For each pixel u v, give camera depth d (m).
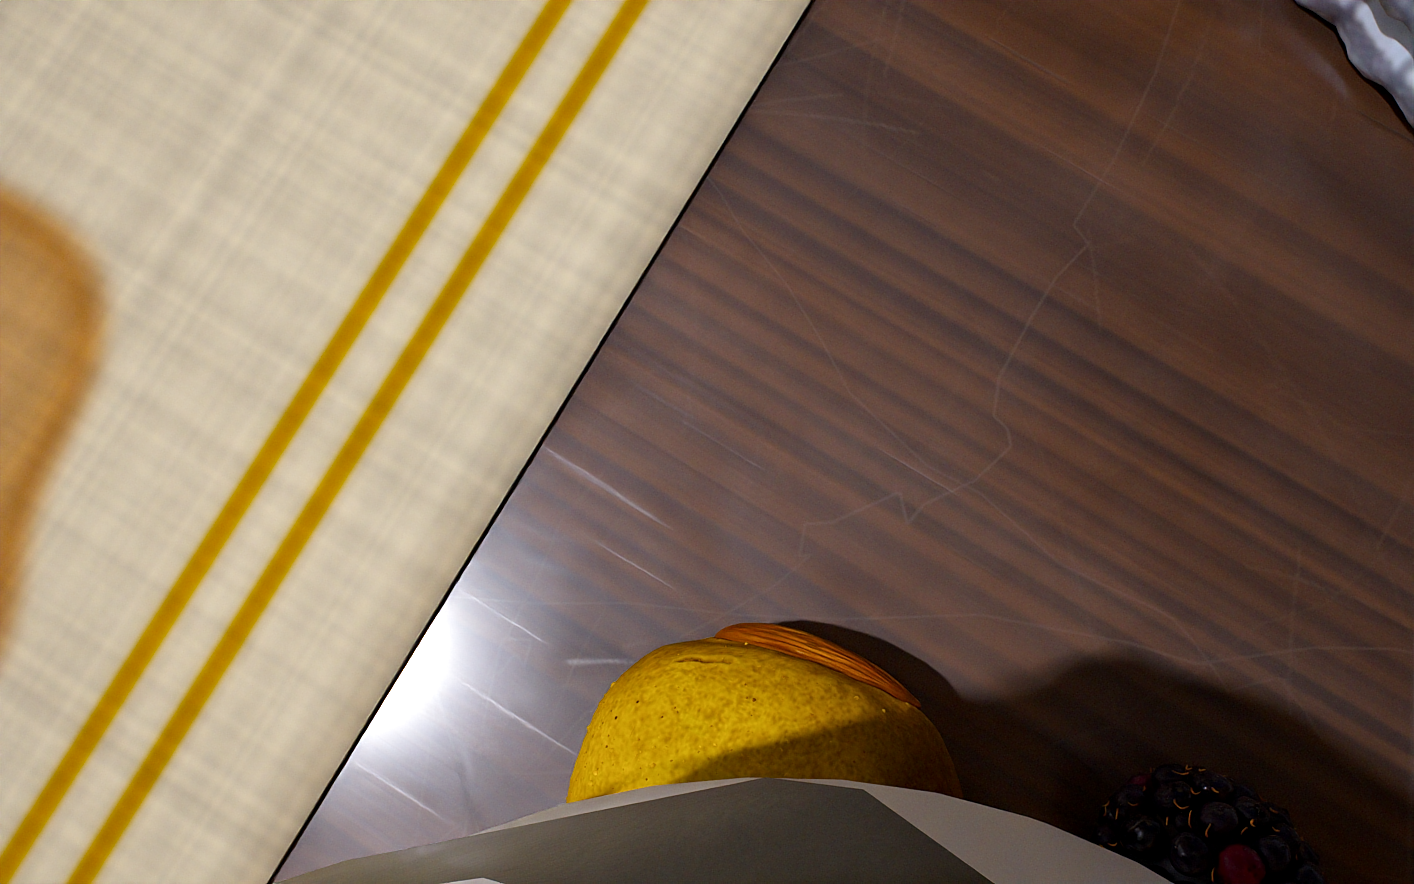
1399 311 0.171
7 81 0.179
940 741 0.143
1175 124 0.175
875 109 0.176
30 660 0.168
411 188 0.175
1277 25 0.176
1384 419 0.169
